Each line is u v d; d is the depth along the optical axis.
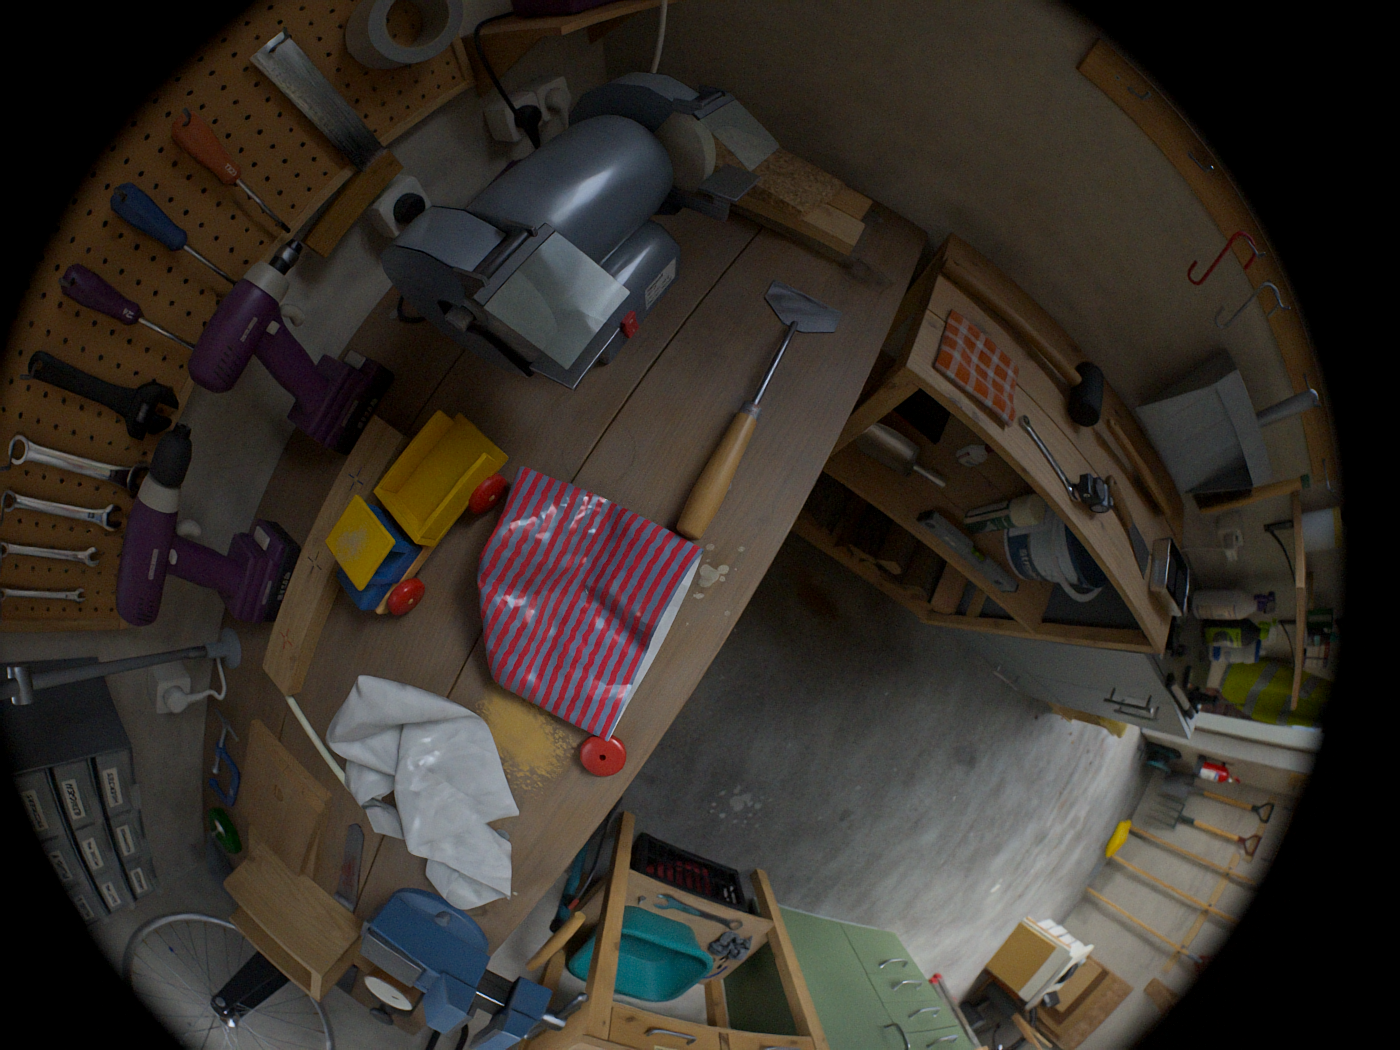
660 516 0.381
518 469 0.360
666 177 0.259
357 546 0.287
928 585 1.034
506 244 0.180
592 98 0.214
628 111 0.221
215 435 0.278
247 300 0.176
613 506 0.380
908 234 0.413
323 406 0.321
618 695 0.357
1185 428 0.250
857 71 0.230
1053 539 0.536
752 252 0.406
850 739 1.227
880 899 1.160
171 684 0.263
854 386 0.391
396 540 0.307
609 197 0.233
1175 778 0.890
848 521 1.215
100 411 0.109
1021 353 0.377
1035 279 0.356
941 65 0.154
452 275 0.191
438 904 0.333
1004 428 0.368
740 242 0.408
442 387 0.395
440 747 0.342
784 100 0.332
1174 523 0.356
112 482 0.140
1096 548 0.355
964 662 1.241
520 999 0.270
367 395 0.368
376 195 0.263
